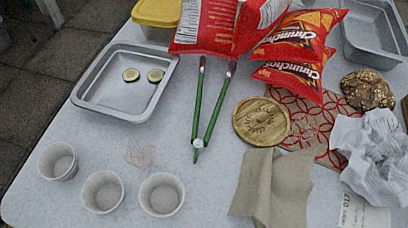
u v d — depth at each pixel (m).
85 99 0.422
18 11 1.964
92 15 1.857
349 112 0.421
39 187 0.346
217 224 0.321
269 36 0.396
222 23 0.413
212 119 0.387
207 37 0.418
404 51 0.450
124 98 0.442
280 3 0.363
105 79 0.463
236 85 0.460
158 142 0.393
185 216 0.328
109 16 1.837
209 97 0.444
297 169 0.323
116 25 1.764
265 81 0.423
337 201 0.333
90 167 0.367
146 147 0.388
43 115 1.304
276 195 0.338
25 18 1.889
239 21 0.374
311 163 0.318
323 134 0.395
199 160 0.375
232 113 0.424
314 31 0.348
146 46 0.465
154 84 0.461
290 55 0.365
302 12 0.392
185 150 0.385
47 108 1.332
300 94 0.403
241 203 0.317
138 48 0.469
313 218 0.321
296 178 0.319
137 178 0.359
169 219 0.325
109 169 0.366
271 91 0.447
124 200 0.339
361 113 0.419
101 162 0.372
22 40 1.710
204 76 0.473
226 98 0.442
